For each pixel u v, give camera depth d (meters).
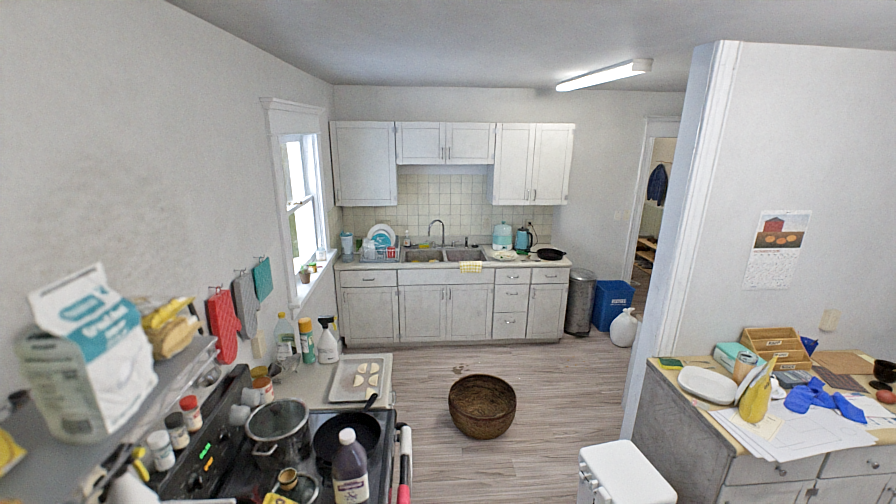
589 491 1.752
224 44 1.531
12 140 0.717
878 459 1.574
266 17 1.327
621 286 4.239
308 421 1.443
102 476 0.863
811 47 1.629
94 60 0.905
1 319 0.694
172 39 1.201
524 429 2.780
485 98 3.638
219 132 1.489
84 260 0.875
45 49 0.782
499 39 1.618
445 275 3.513
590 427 2.803
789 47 1.623
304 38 1.641
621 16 1.271
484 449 2.603
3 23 0.699
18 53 0.727
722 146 1.740
